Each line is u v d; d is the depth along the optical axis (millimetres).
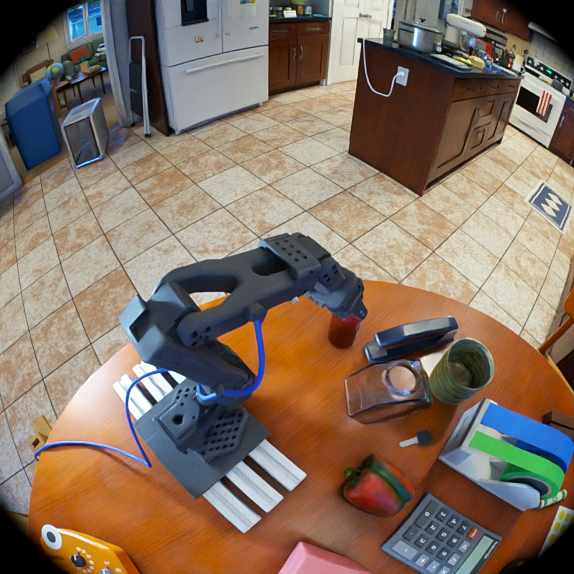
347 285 364
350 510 366
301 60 2754
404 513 359
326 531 348
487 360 414
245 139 2357
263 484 363
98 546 267
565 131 2623
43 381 1161
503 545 298
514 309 1486
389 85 1646
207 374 260
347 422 445
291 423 443
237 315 233
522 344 520
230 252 1644
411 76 1494
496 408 368
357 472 359
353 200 1925
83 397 439
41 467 350
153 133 2489
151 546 312
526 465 289
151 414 403
